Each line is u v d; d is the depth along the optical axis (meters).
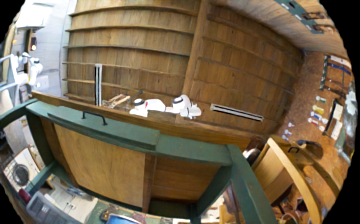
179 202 0.756
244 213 0.252
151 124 0.510
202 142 0.519
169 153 0.414
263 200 0.241
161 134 0.519
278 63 1.842
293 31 1.162
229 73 2.057
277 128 2.348
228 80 2.109
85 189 0.659
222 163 0.415
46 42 1.309
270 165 0.486
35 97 0.506
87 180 0.591
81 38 1.898
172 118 2.286
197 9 1.645
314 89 1.321
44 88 1.482
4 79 0.436
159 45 1.956
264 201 0.237
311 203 0.140
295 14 0.731
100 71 1.975
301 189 0.221
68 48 1.975
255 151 0.651
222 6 1.528
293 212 0.984
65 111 0.461
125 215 1.633
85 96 2.401
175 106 1.184
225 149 0.494
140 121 0.508
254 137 0.805
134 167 0.483
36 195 0.207
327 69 0.911
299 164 0.342
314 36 0.810
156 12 1.710
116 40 1.935
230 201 0.639
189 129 0.507
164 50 1.826
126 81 2.246
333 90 0.795
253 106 2.259
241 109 2.308
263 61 1.883
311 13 0.427
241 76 2.053
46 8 0.845
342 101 0.592
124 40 1.935
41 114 0.401
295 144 0.513
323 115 1.078
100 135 0.414
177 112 1.241
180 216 0.662
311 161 0.351
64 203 1.337
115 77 2.224
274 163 0.463
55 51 1.643
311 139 1.300
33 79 0.816
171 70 2.122
